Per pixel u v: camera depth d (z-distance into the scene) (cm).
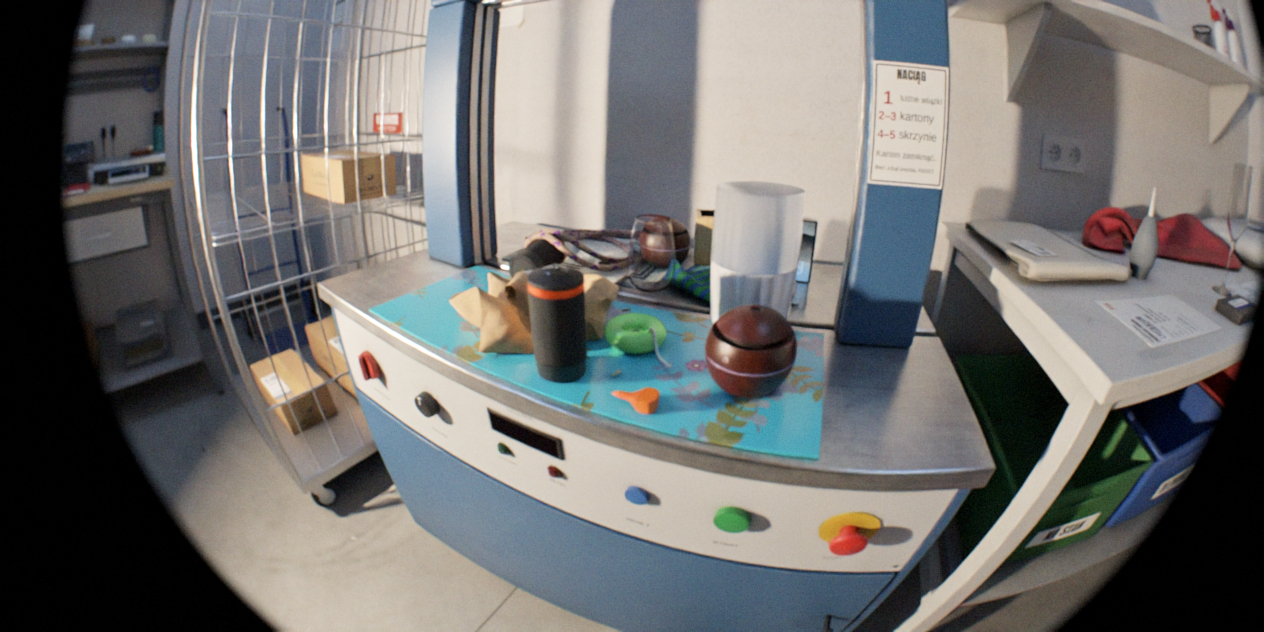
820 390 40.4
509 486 45.7
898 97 45.7
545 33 110.2
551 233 76.4
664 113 101.2
